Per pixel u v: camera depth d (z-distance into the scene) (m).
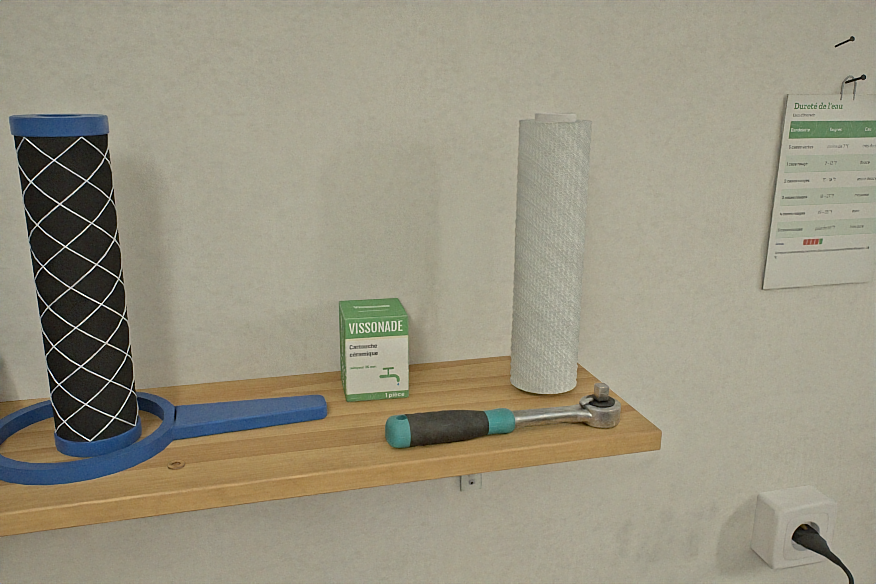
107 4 0.616
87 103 0.631
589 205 0.776
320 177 0.697
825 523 0.924
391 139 0.705
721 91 0.781
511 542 0.861
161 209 0.668
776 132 0.811
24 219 0.642
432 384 0.716
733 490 0.927
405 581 0.837
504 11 0.701
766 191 0.827
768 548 0.926
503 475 0.834
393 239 0.731
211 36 0.642
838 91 0.817
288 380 0.723
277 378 0.728
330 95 0.680
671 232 0.809
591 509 0.878
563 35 0.722
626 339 0.830
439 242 0.744
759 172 0.818
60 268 0.536
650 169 0.783
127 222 0.663
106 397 0.570
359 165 0.703
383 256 0.732
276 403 0.643
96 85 0.629
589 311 0.808
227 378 0.724
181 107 0.650
